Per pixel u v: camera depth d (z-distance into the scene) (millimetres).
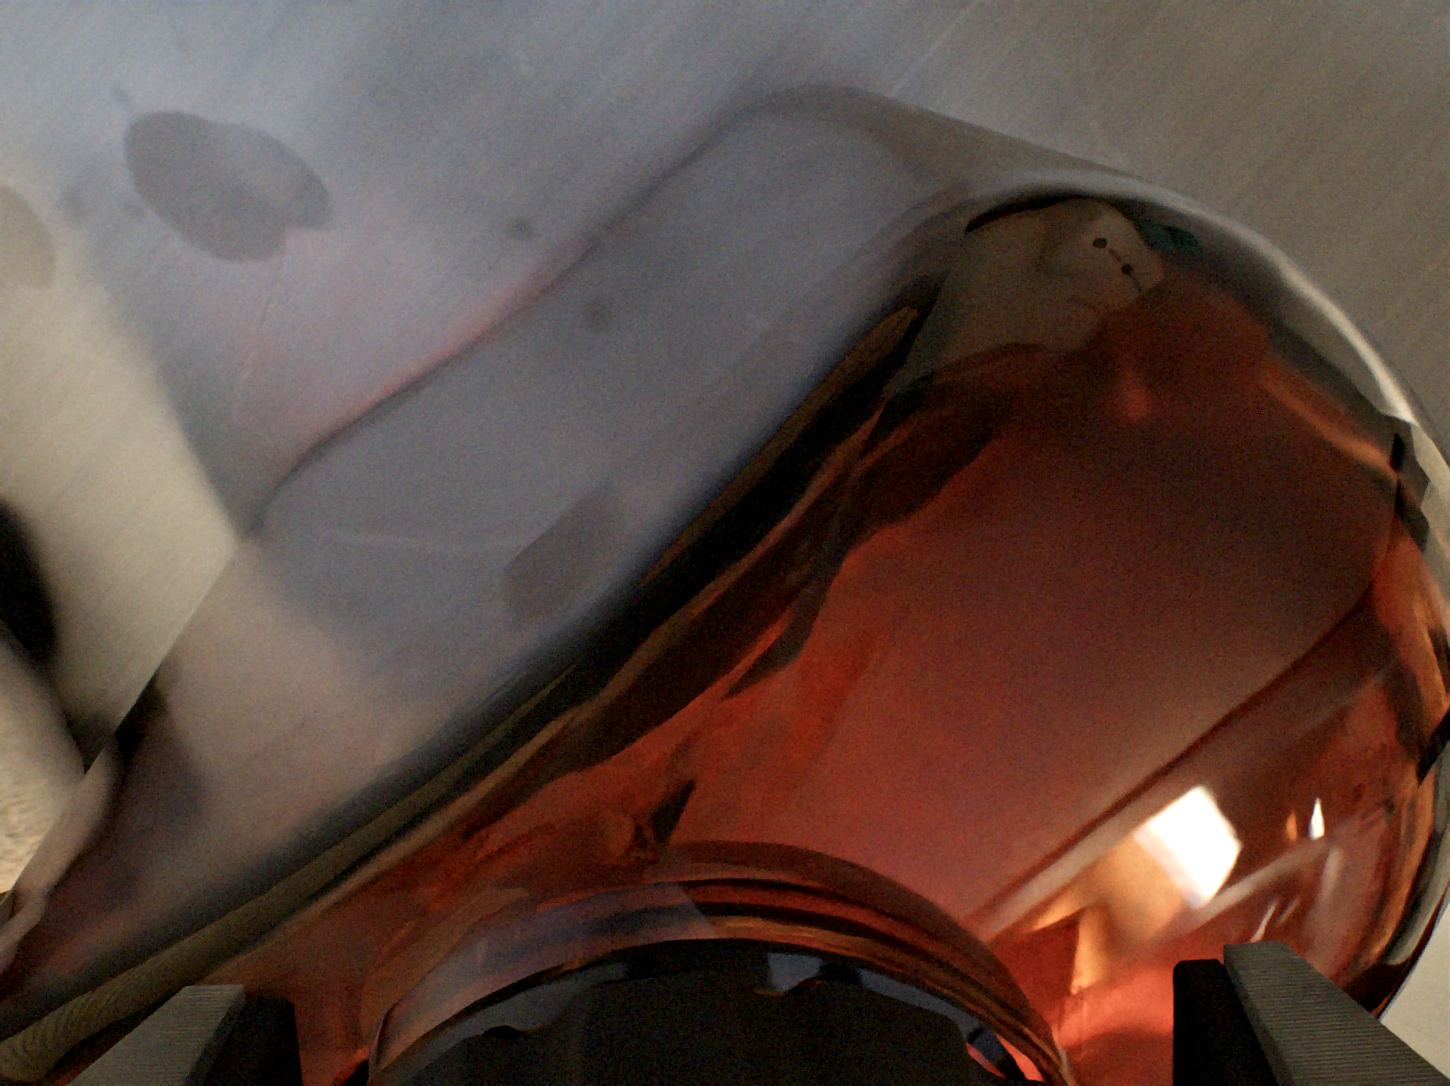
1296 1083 80
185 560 277
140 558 276
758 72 269
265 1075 89
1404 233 276
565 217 271
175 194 268
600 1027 77
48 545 276
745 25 267
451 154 269
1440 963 997
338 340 272
